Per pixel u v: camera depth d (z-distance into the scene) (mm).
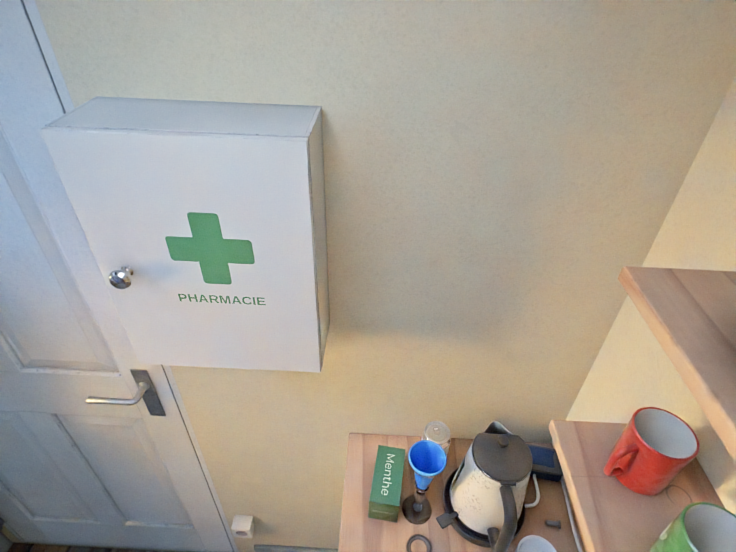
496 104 657
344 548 944
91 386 1106
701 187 679
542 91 644
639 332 820
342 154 713
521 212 764
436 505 1021
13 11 608
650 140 681
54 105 684
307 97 661
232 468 1319
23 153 734
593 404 978
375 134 691
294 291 710
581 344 952
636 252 805
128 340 999
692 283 498
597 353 966
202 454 1278
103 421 1209
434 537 967
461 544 958
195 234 650
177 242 660
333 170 731
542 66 624
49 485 1435
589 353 967
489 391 1058
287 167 581
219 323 760
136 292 724
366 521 989
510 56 617
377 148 705
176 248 667
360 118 677
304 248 658
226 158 577
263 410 1139
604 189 733
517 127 677
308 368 822
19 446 1298
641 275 507
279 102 667
